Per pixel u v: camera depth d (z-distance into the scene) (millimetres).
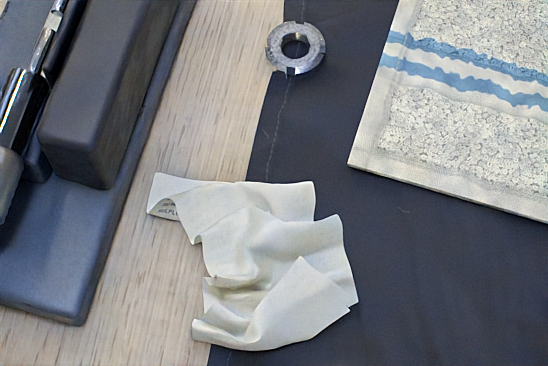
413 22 506
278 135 494
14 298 449
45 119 429
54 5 462
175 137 494
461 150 484
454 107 491
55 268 453
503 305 468
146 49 462
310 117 498
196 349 460
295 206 472
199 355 459
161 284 470
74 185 466
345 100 501
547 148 484
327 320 460
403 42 502
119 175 469
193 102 501
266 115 498
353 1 519
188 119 498
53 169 459
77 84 434
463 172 481
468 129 488
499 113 490
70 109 430
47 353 458
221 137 495
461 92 493
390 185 487
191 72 506
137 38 445
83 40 441
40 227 459
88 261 455
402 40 502
